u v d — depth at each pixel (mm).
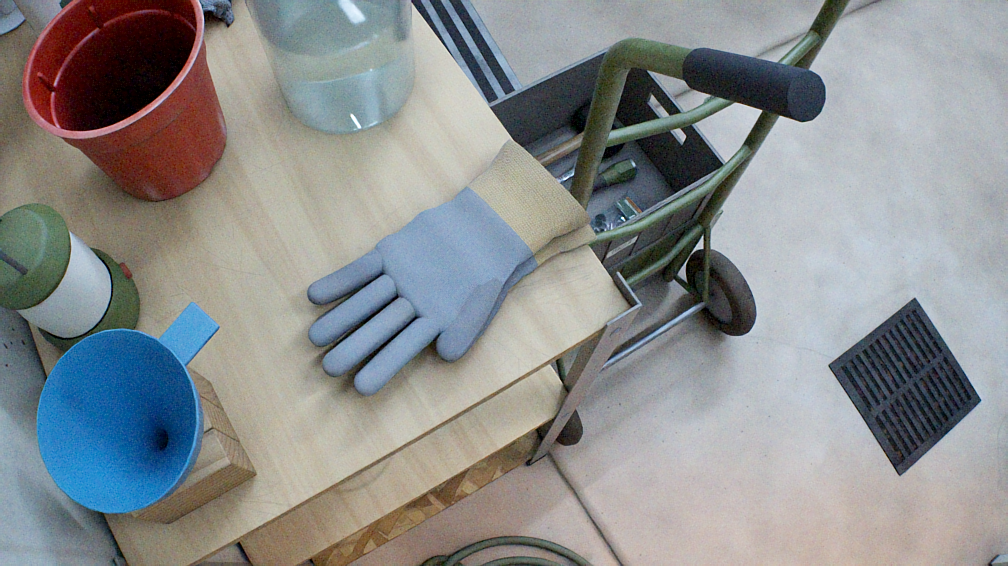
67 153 689
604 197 1461
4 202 669
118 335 485
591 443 1541
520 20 1869
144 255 658
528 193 650
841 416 1577
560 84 1346
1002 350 1642
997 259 1722
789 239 1706
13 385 549
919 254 1712
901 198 1760
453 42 1567
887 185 1769
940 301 1675
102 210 670
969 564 1472
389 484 993
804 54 834
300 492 599
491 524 1481
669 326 1515
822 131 1808
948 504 1517
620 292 665
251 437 611
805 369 1608
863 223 1730
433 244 639
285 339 639
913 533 1495
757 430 1561
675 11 1904
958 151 1819
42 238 490
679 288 1655
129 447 521
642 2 1908
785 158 1775
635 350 1501
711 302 1539
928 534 1495
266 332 640
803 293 1665
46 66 562
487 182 656
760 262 1684
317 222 674
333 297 619
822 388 1596
